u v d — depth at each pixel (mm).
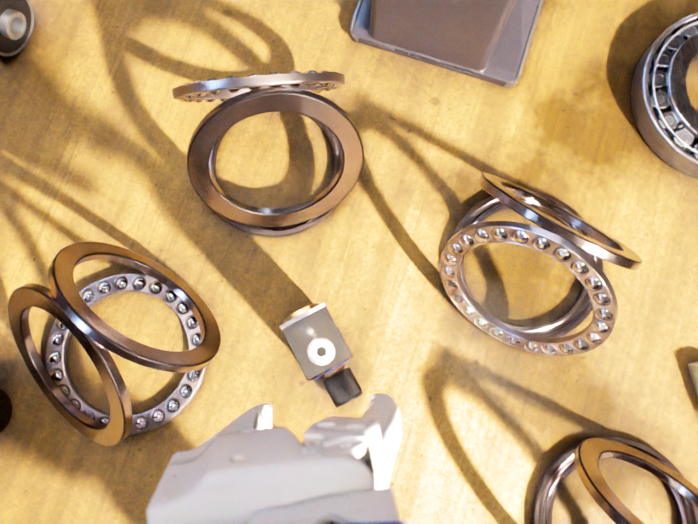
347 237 415
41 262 410
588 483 322
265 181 420
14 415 393
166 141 425
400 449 392
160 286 401
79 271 409
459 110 430
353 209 418
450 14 374
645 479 391
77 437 392
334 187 386
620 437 395
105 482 387
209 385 398
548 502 383
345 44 438
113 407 329
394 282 410
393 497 163
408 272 411
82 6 441
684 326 407
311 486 171
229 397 397
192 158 348
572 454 387
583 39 440
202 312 386
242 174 421
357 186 420
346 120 346
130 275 403
